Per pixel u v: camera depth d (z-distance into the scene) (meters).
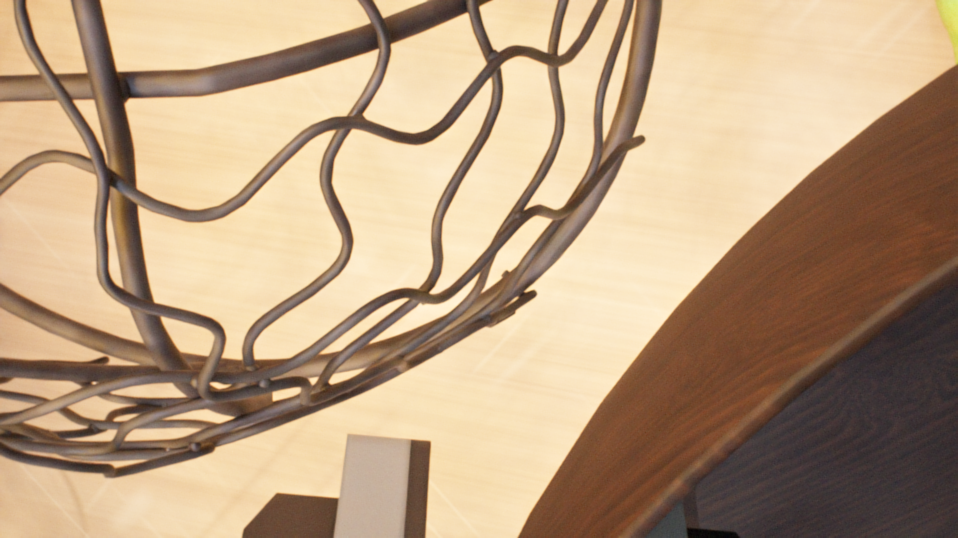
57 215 0.457
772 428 0.187
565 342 0.414
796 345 0.110
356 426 0.446
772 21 0.367
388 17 0.217
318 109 0.416
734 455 0.189
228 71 0.208
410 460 0.145
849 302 0.109
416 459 0.145
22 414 0.233
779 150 0.377
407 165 0.412
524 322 0.416
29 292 0.470
